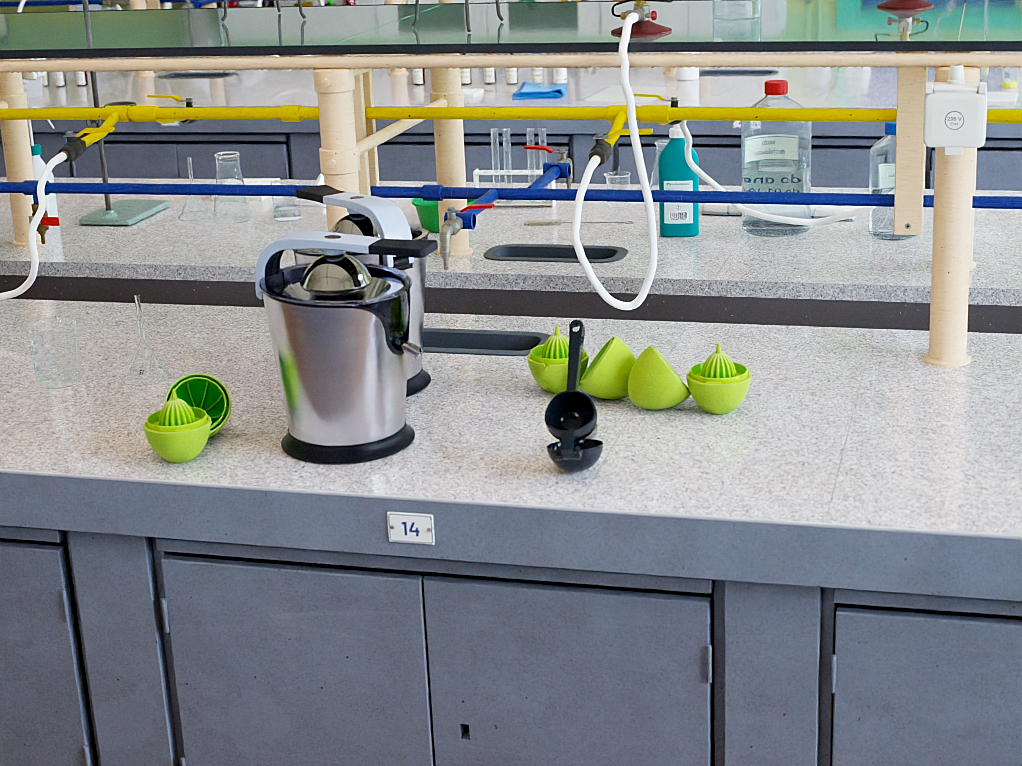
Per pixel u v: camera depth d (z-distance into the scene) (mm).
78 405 2532
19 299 3137
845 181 4845
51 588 2355
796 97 4944
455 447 2294
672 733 2166
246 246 3457
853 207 3535
